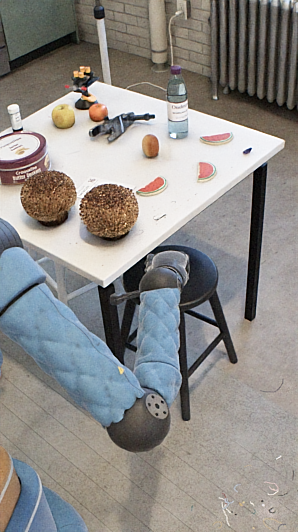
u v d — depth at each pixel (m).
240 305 2.463
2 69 3.973
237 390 2.213
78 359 0.870
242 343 2.342
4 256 0.849
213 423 2.142
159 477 2.042
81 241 1.638
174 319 1.035
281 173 2.978
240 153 1.809
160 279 1.082
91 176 1.823
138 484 2.037
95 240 1.634
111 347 1.798
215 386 2.236
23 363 2.420
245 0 2.919
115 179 1.797
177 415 2.181
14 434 2.221
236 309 2.452
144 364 0.963
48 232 1.681
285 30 2.867
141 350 1.002
